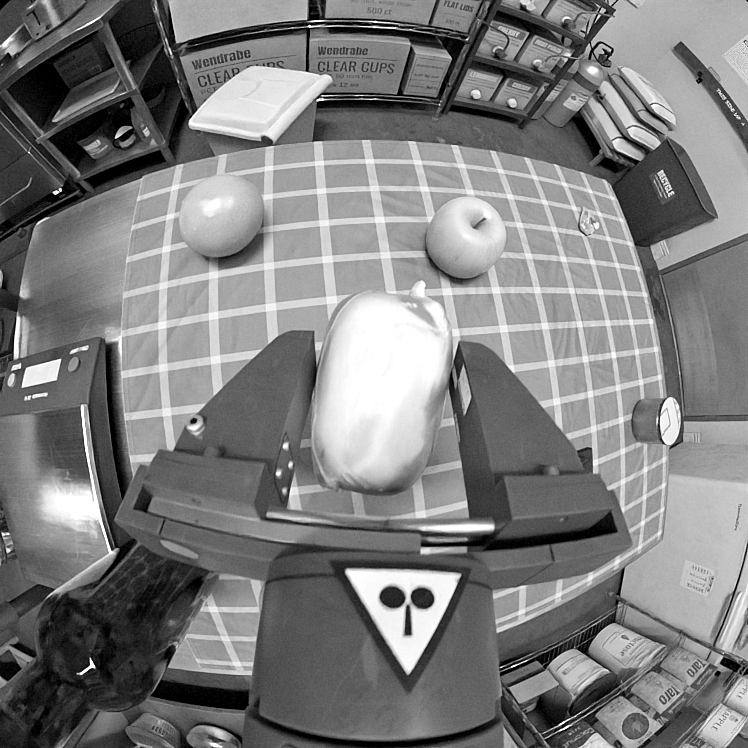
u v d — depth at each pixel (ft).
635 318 1.156
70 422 0.642
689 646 2.099
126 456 0.817
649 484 1.108
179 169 0.905
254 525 0.237
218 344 0.892
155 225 0.880
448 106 4.157
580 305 1.099
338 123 4.054
